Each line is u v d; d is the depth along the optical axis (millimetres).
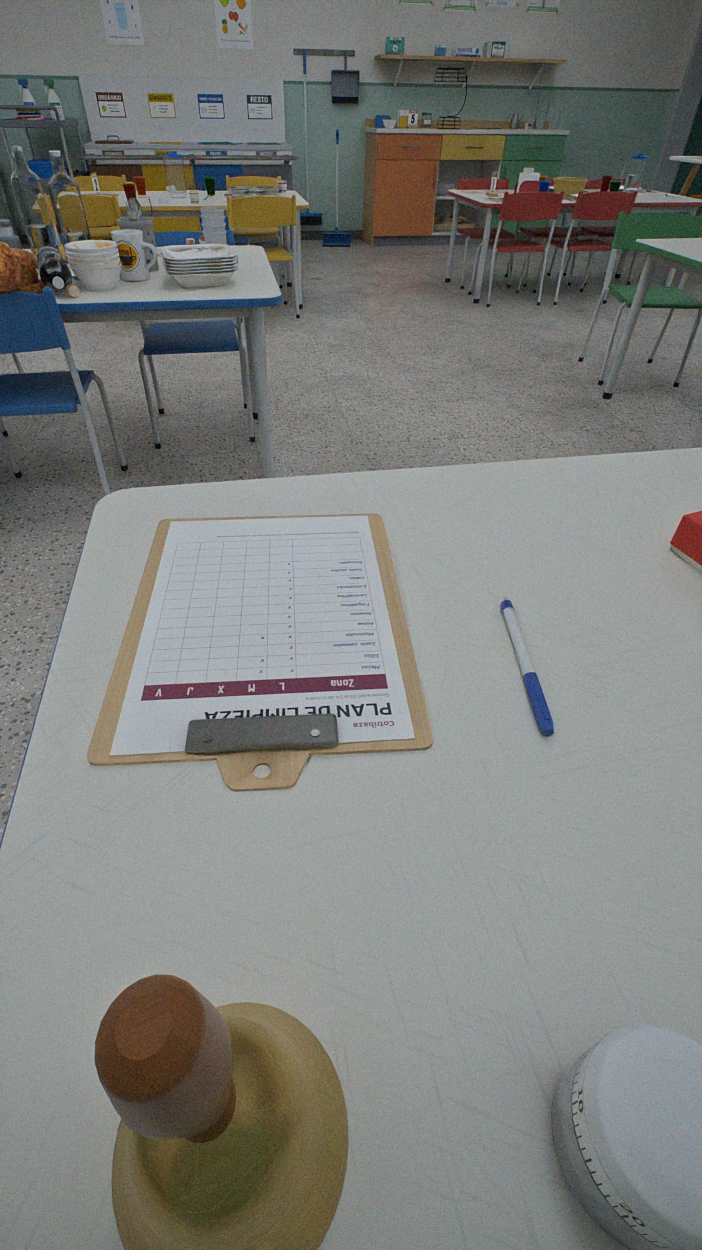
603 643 465
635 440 2399
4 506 1949
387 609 489
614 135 5790
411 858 330
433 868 326
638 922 305
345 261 5124
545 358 3181
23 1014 271
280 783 362
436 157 5271
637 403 2705
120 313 1597
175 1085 122
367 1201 226
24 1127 241
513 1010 275
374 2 4884
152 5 4681
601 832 343
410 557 552
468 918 306
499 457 2267
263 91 5103
